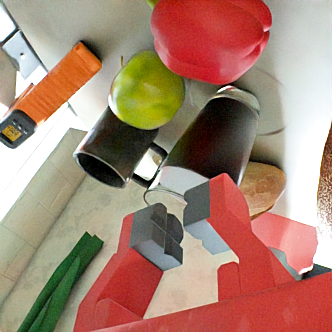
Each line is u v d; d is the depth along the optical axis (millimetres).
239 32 222
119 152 423
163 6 225
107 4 334
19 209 1734
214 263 1594
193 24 220
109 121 437
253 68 317
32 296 1751
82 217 1951
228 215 94
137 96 317
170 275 1619
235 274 79
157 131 475
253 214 428
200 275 1580
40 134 557
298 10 250
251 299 65
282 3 252
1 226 1661
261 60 305
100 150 416
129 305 110
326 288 57
